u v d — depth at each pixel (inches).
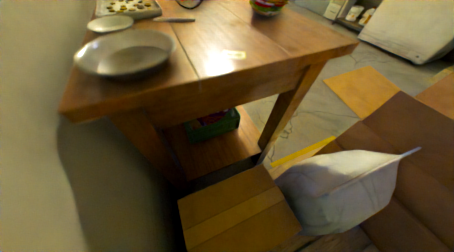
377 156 19.15
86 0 19.21
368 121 21.73
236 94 15.45
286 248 25.81
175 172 23.16
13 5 8.34
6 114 6.33
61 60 10.83
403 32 73.48
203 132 32.41
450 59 77.06
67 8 13.95
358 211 16.35
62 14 12.83
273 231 17.84
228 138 35.55
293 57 12.34
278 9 17.64
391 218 22.44
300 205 18.82
